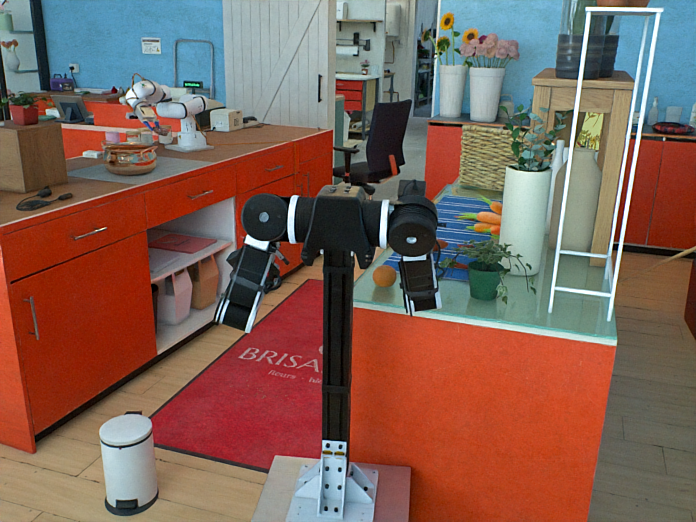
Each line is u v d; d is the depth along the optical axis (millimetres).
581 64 1446
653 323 3888
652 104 5312
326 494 1626
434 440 1754
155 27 6464
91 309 2759
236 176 3624
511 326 1590
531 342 1587
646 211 4982
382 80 10338
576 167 2008
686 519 2317
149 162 3098
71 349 2689
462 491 1775
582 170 2000
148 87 3317
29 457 2567
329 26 5955
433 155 5358
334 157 6966
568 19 2085
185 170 3240
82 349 2746
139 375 3184
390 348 1712
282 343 3527
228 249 3773
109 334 2882
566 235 2061
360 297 1727
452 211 2533
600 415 1588
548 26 5376
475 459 1733
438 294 1537
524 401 1639
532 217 1825
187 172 3217
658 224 4983
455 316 1628
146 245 3019
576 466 1649
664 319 3946
